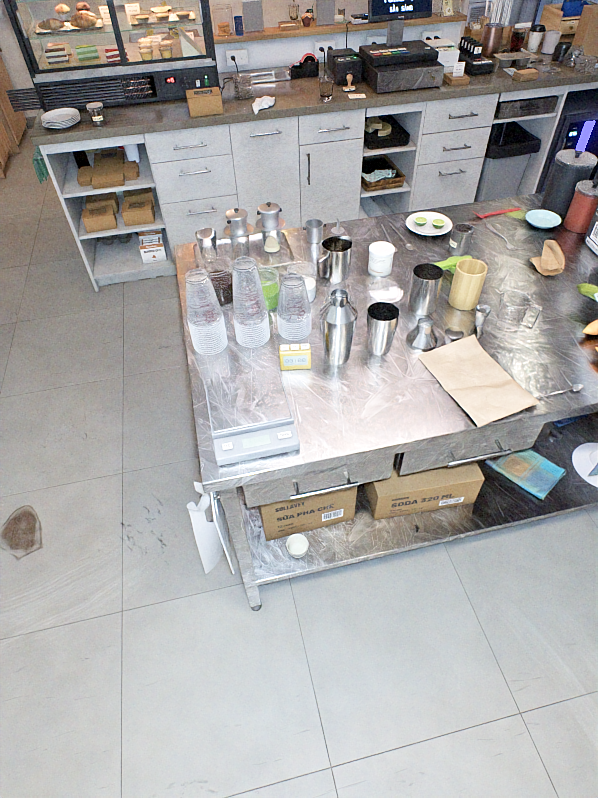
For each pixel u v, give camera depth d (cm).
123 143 252.8
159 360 266.5
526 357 134.9
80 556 194.5
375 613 177.4
